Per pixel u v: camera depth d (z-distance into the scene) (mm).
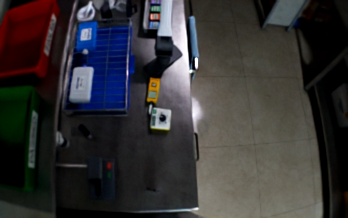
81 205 891
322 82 1993
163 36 1020
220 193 1801
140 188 940
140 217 1336
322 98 1935
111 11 1218
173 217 1285
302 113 2087
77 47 1008
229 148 1926
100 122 1016
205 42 2244
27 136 393
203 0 2428
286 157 1935
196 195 948
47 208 397
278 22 2280
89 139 987
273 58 2258
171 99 1077
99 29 1086
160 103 1067
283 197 1816
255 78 2162
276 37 2354
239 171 1869
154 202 926
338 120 1834
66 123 1000
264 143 1963
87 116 1019
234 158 1902
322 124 1870
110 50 1051
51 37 508
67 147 945
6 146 423
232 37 2293
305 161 1934
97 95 976
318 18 2261
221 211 1754
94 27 1050
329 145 1789
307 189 1848
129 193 929
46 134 447
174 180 962
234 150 1924
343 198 1621
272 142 1971
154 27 1177
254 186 1836
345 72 2325
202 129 1962
